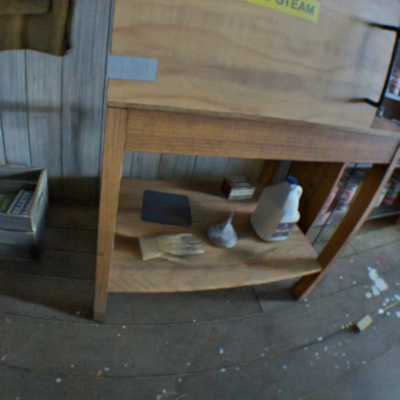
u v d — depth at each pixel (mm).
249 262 776
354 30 331
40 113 1149
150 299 850
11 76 1071
